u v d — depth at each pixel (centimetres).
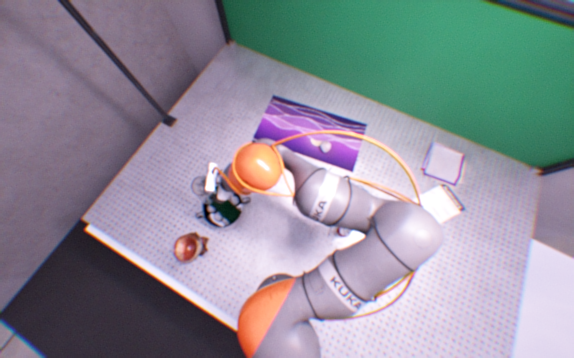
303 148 112.7
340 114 119.5
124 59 149.9
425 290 91.2
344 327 87.2
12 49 102.9
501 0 63.2
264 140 60.2
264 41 123.8
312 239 98.3
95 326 153.6
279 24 109.6
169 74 188.9
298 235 98.9
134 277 163.6
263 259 95.7
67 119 136.6
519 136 98.3
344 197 49.4
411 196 104.3
